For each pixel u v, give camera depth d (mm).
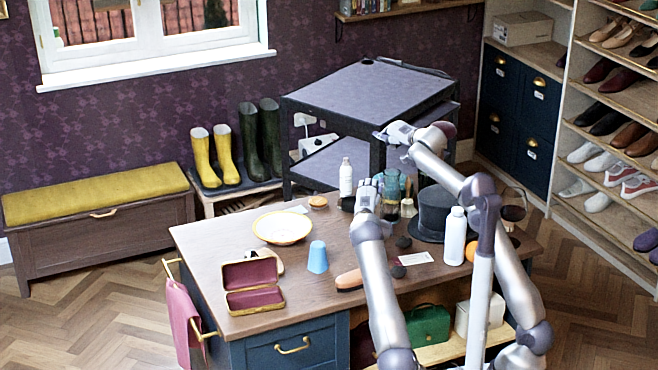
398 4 4753
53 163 4419
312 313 2690
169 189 4317
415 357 2318
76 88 4285
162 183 4348
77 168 4486
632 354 3848
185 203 4409
